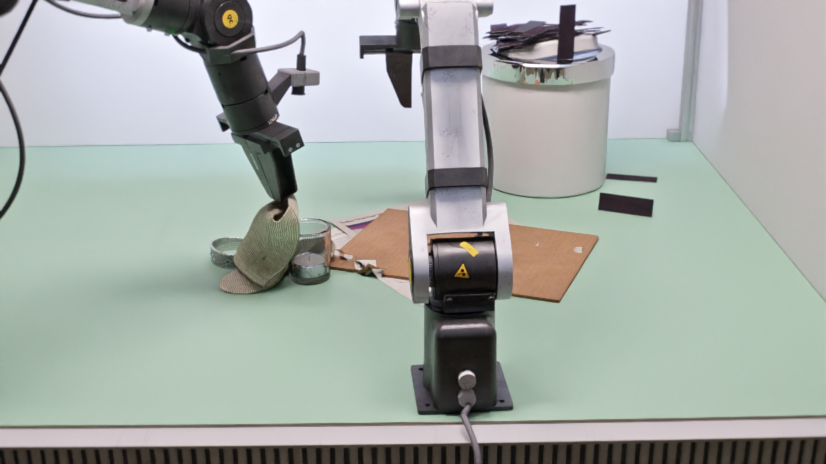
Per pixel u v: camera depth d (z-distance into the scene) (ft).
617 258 4.435
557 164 5.045
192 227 4.811
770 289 4.136
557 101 4.933
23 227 4.833
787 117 4.413
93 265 4.422
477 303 3.292
